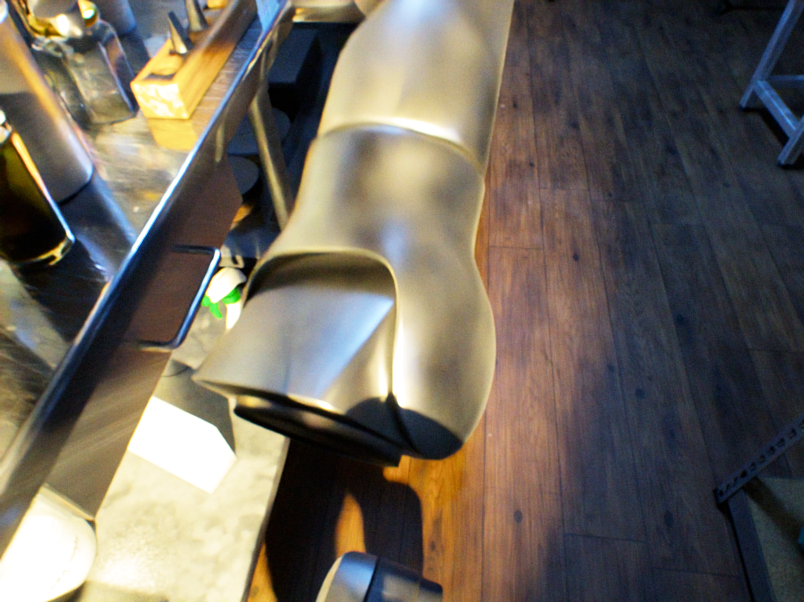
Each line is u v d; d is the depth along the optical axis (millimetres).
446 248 170
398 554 1170
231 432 1038
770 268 1667
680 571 1132
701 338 1508
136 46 711
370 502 1244
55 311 423
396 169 169
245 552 897
